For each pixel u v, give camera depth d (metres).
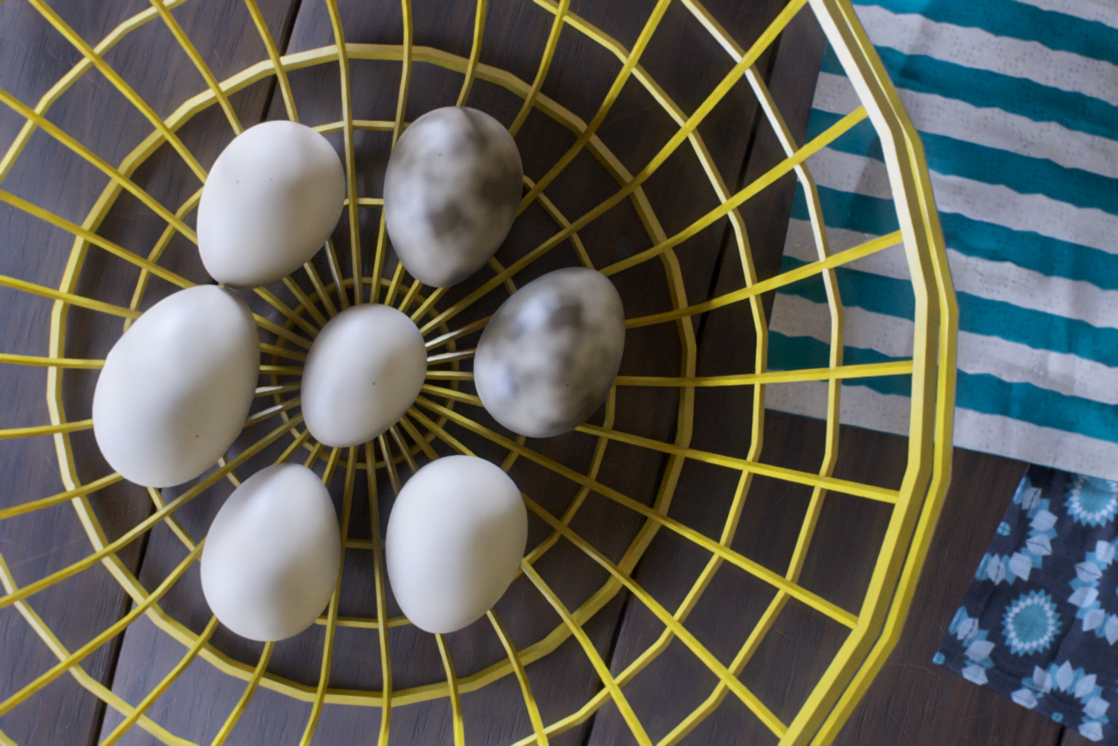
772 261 0.555
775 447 0.552
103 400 0.506
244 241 0.511
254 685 0.536
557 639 0.546
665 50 0.557
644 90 0.557
